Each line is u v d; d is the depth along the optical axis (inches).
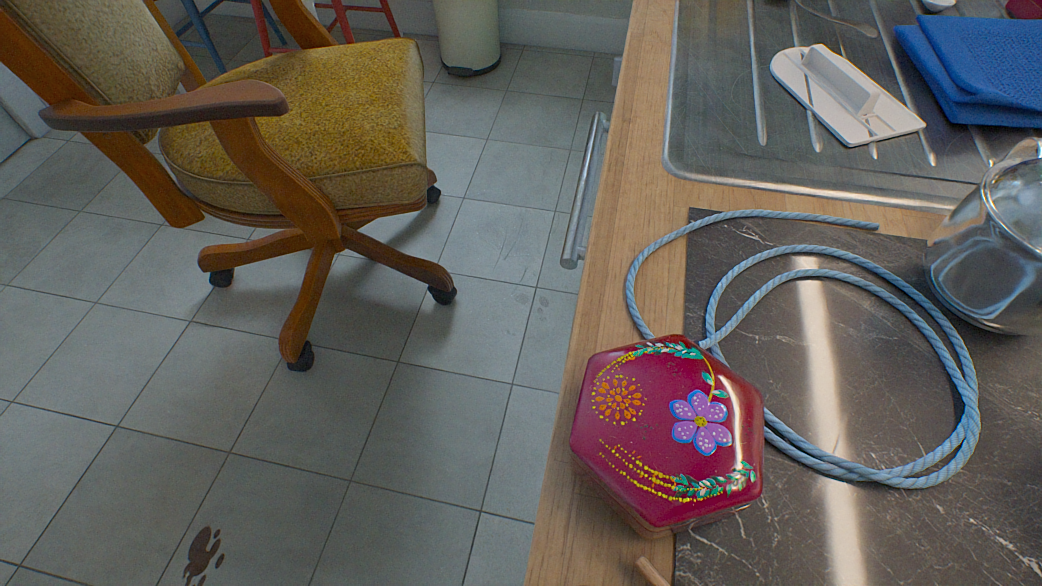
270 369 52.06
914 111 18.36
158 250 61.75
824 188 15.86
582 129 73.81
